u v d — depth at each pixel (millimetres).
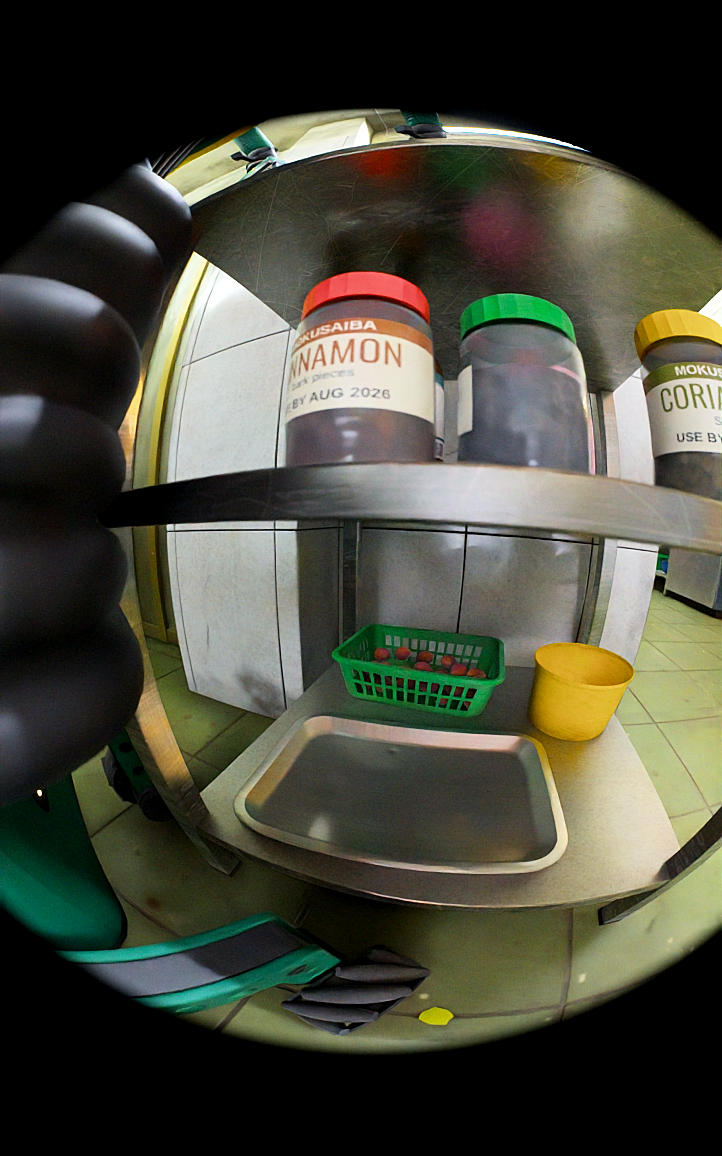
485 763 313
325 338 103
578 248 105
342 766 314
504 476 81
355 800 262
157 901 149
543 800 228
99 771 334
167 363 709
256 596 540
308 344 108
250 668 581
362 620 680
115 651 89
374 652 540
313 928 169
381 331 101
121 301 52
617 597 520
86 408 68
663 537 70
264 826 200
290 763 308
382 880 166
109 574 82
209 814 217
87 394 62
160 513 119
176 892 175
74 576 64
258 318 427
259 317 426
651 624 1163
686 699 534
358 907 206
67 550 63
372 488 93
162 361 732
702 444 76
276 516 103
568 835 186
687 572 1464
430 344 116
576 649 431
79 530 74
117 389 73
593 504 75
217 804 233
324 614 625
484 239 132
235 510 107
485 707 436
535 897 126
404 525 614
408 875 171
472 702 394
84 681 68
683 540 68
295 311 278
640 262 83
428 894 149
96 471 69
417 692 418
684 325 56
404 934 164
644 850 131
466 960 115
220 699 632
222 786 260
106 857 180
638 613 511
